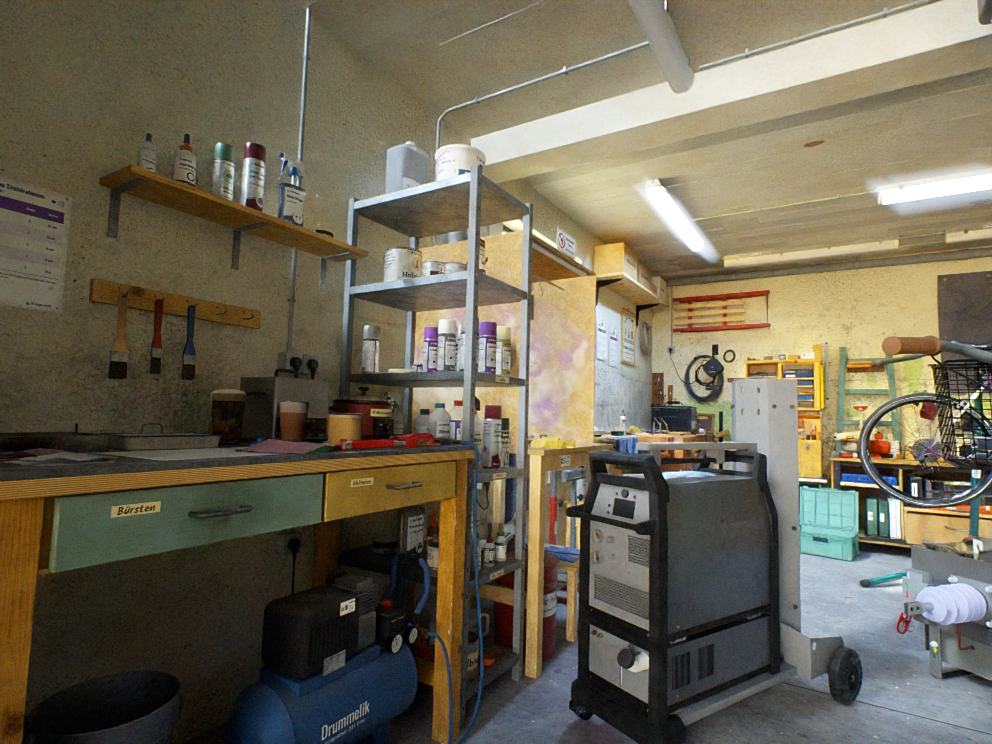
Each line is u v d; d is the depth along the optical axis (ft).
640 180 11.075
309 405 5.200
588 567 5.859
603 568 5.702
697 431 16.760
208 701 5.441
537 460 6.923
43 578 4.331
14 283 4.200
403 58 7.470
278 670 4.359
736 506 5.867
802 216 12.752
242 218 5.430
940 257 14.627
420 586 7.884
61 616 4.426
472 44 7.151
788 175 10.668
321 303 6.727
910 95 7.992
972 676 7.085
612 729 5.649
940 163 10.015
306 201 6.570
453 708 5.385
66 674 4.451
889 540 13.499
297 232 5.811
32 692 4.259
